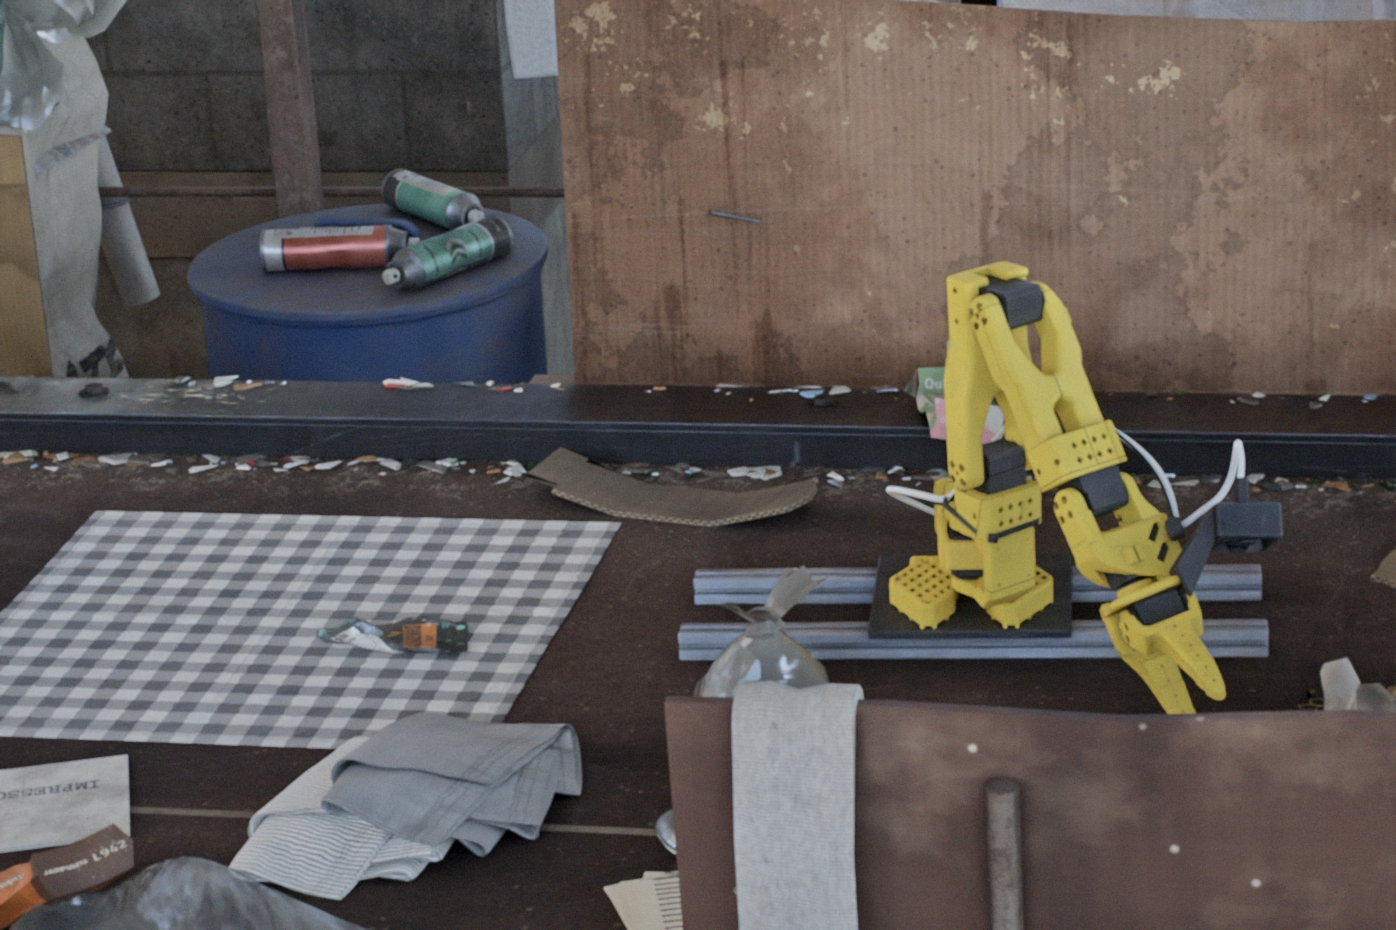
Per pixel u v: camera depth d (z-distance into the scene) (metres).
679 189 2.707
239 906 2.008
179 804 2.141
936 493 2.325
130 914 2.007
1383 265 2.606
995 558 2.217
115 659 2.359
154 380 2.809
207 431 2.722
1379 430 2.535
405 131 6.548
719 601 2.385
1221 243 2.627
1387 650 2.251
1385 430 2.534
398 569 2.482
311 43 6.520
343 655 2.342
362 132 6.567
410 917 1.983
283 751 2.205
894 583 2.295
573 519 2.557
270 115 4.293
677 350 2.748
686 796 1.403
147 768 2.193
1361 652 2.250
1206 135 2.604
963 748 1.367
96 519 2.613
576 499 2.567
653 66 2.680
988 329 2.135
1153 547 2.122
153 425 2.730
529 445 2.668
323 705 2.266
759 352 2.734
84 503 2.649
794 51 2.652
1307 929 1.371
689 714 1.386
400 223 3.941
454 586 2.446
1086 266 2.656
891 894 1.403
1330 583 2.360
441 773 2.077
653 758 2.163
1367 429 2.538
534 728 2.175
